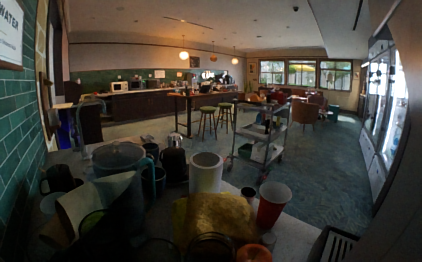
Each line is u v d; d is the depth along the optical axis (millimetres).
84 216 204
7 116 297
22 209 253
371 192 876
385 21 63
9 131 298
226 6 2786
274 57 7057
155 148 666
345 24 1565
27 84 488
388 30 69
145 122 4546
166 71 5575
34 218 280
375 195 727
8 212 189
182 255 249
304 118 2957
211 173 402
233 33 4794
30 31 496
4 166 235
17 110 372
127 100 4311
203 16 3444
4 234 144
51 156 646
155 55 5247
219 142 3014
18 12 316
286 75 6661
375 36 99
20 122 386
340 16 1394
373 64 1615
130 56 4754
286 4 2246
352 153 1762
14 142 318
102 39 4160
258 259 178
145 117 4787
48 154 661
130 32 4572
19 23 340
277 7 2457
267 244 207
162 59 5424
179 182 499
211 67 6867
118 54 4523
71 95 2216
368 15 1031
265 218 278
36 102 605
